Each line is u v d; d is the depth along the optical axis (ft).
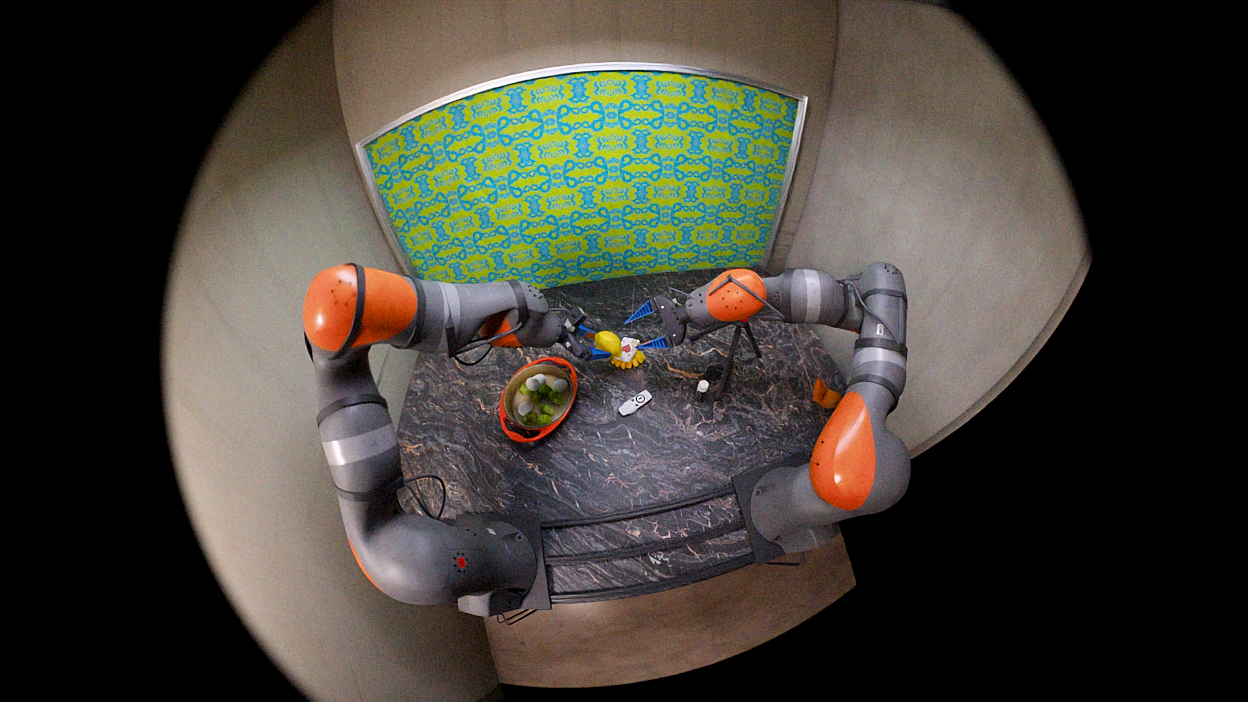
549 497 2.337
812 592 3.033
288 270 1.077
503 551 1.590
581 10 1.353
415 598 0.672
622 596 1.759
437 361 3.376
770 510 1.891
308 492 1.036
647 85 2.188
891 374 1.199
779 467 2.373
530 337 1.959
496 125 2.220
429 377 3.198
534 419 2.742
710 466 2.521
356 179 1.897
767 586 3.307
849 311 1.723
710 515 2.213
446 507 2.160
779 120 2.562
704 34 1.742
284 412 0.997
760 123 2.623
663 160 3.021
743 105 2.420
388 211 2.490
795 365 3.266
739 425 2.786
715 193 3.490
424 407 2.900
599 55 1.921
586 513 2.253
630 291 4.188
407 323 1.045
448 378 3.193
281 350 1.039
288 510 0.699
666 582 1.790
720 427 2.782
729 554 1.959
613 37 1.739
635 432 2.776
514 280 1.760
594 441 2.715
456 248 3.333
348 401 0.759
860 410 1.204
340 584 0.865
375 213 2.494
